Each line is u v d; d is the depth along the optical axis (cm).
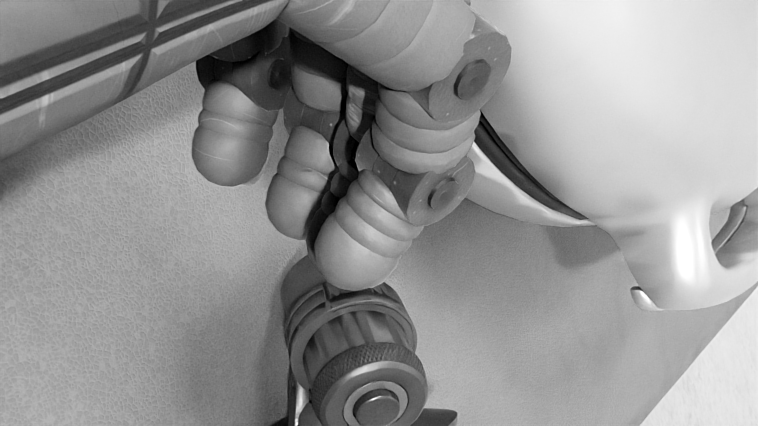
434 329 28.0
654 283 24.6
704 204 24.1
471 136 11.5
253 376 22.4
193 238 21.3
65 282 18.8
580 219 26.5
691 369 82.2
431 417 24.3
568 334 34.2
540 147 21.8
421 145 11.0
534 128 21.3
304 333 20.2
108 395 19.3
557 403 33.2
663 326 40.6
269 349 22.9
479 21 10.3
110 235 19.6
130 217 20.0
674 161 22.5
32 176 18.4
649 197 23.4
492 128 22.1
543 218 26.1
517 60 20.0
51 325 18.5
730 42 22.9
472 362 29.4
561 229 34.3
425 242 28.0
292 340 20.5
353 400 19.3
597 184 22.7
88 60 6.7
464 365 29.1
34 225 18.3
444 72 10.1
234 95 15.2
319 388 19.3
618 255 37.7
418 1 9.2
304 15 8.6
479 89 10.6
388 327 20.1
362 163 12.0
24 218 18.2
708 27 22.0
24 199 18.2
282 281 23.3
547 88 20.3
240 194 22.5
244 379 22.2
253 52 14.9
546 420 32.6
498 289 30.8
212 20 7.4
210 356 21.4
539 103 20.6
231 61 15.0
